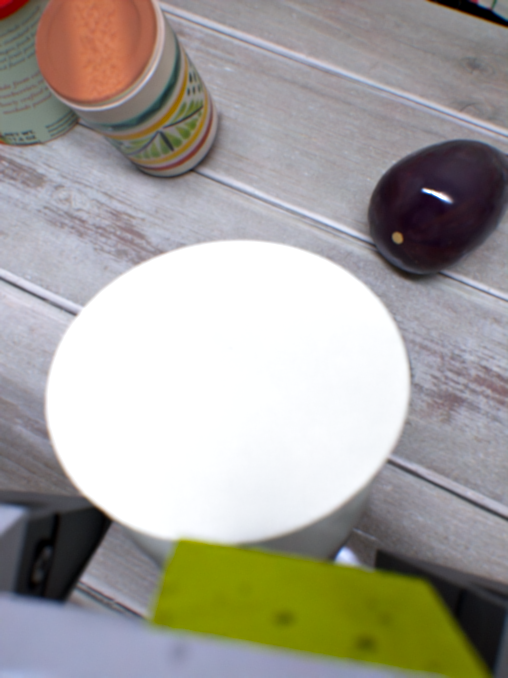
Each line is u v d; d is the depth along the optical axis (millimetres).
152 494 80
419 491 261
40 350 284
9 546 64
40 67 237
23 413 271
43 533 79
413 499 260
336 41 376
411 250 266
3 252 306
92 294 297
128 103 236
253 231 315
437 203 245
